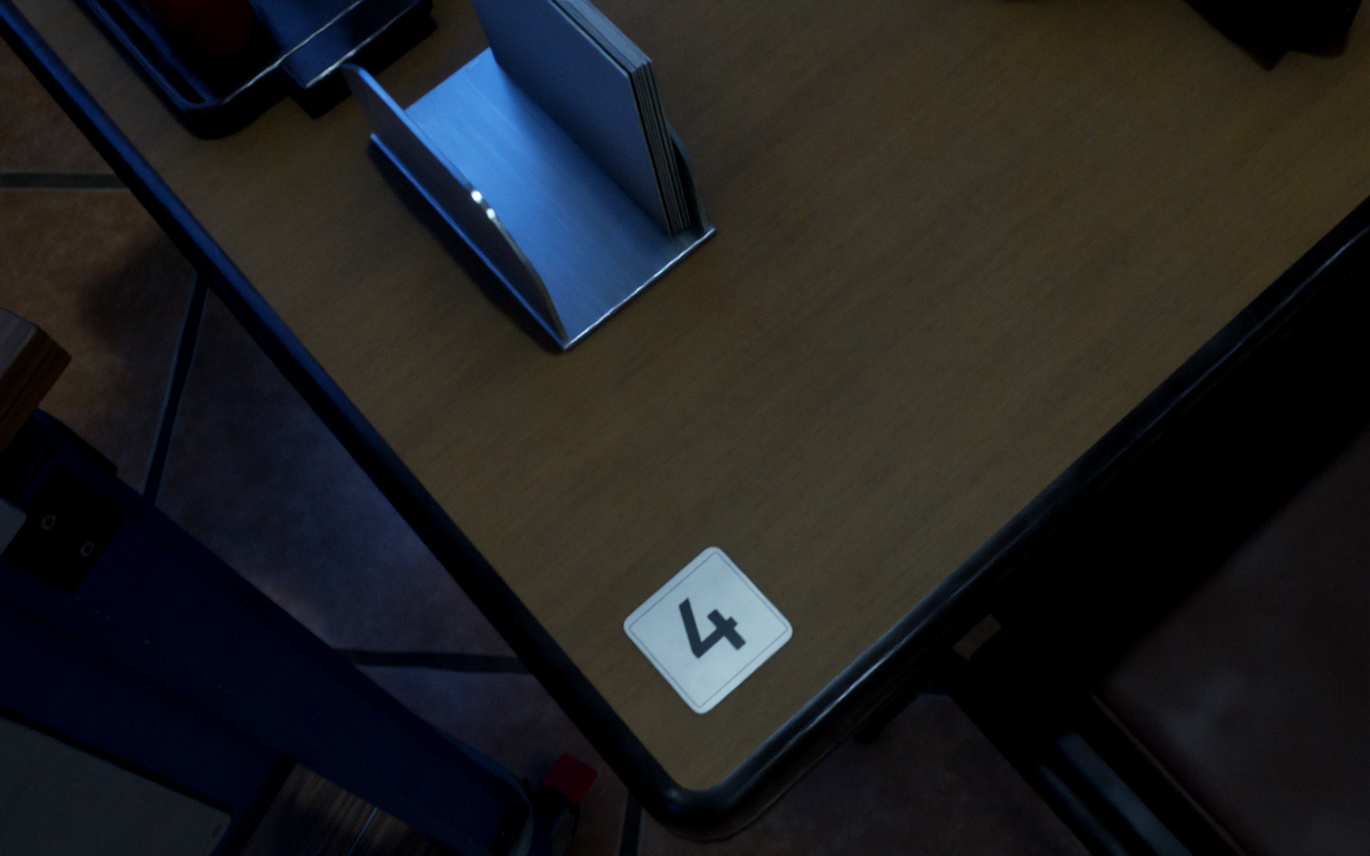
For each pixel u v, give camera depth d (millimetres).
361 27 568
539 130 557
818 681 468
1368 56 530
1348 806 672
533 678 1230
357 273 547
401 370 529
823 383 507
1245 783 683
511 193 548
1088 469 485
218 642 580
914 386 503
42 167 1494
